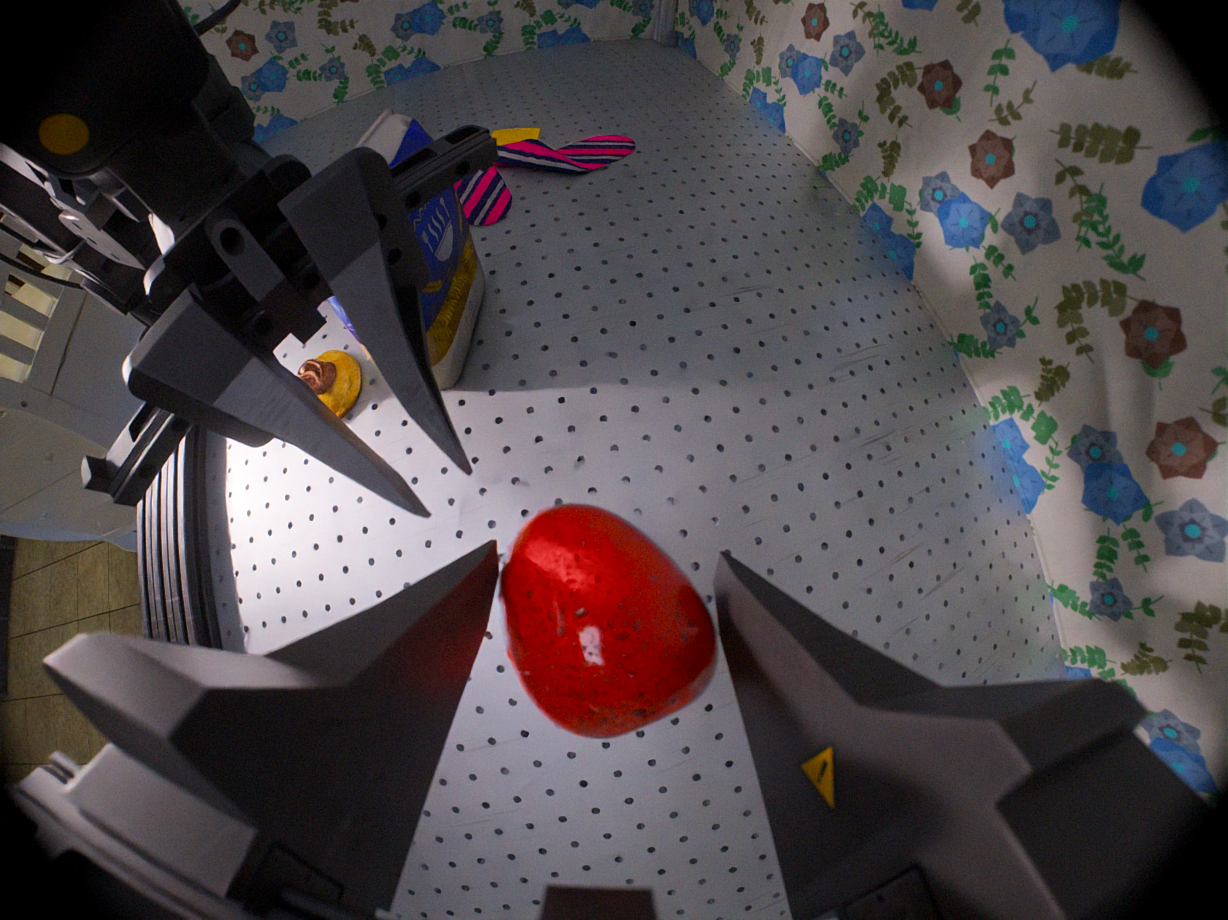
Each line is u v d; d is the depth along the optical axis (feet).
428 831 0.696
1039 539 0.938
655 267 1.171
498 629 0.866
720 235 1.228
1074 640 0.796
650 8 1.625
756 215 1.273
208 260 0.238
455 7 1.331
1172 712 0.450
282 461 0.954
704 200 1.281
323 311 1.103
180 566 0.747
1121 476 0.621
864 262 1.243
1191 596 0.437
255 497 0.919
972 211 0.853
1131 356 0.535
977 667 0.844
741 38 1.340
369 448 0.315
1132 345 0.525
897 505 0.982
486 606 0.286
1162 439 0.495
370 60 1.423
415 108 1.501
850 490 0.990
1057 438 0.818
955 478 1.013
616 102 1.509
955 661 0.852
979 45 0.540
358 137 1.432
